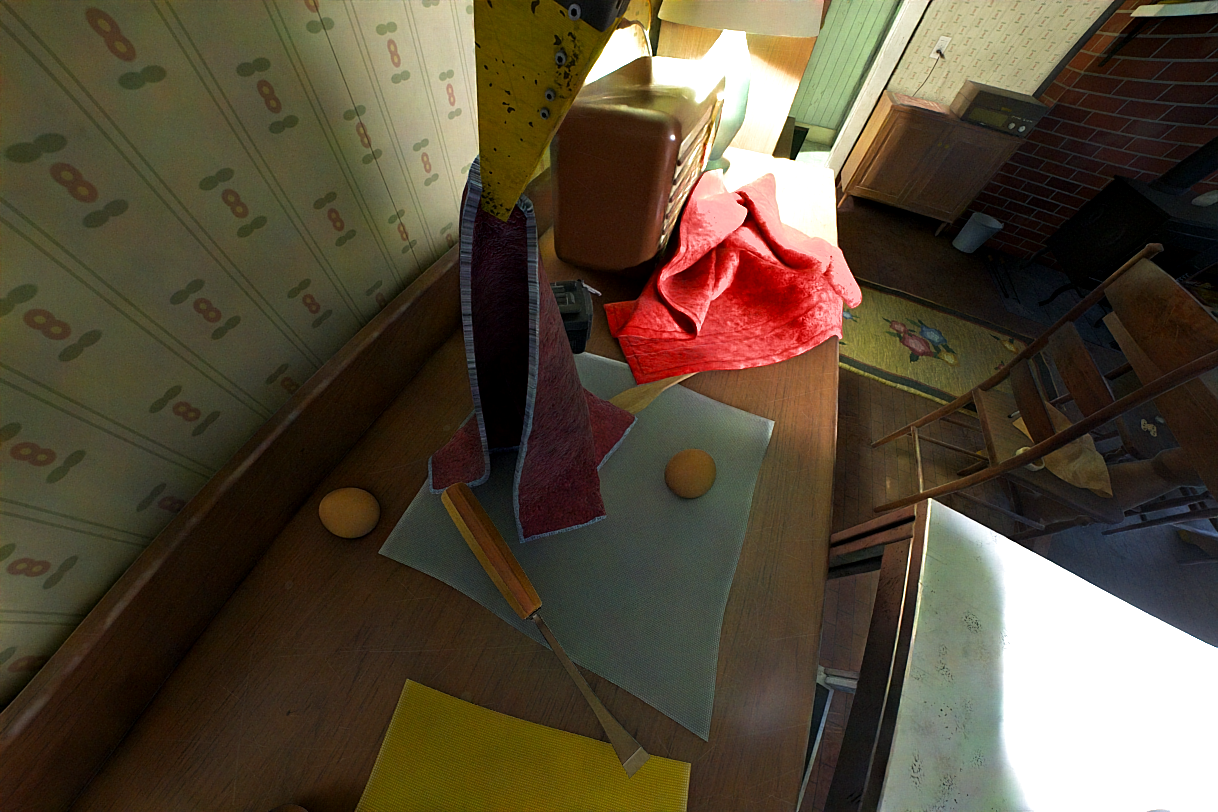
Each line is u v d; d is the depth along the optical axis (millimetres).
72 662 175
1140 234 1400
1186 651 219
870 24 2414
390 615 263
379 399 353
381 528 300
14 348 142
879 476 1298
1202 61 1295
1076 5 1444
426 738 221
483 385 330
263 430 261
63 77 125
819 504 307
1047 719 204
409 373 380
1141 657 218
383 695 235
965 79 1840
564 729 225
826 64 2748
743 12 417
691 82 370
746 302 440
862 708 247
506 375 316
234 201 209
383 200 312
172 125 166
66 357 162
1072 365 678
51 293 148
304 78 214
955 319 1788
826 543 288
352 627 258
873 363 1602
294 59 203
